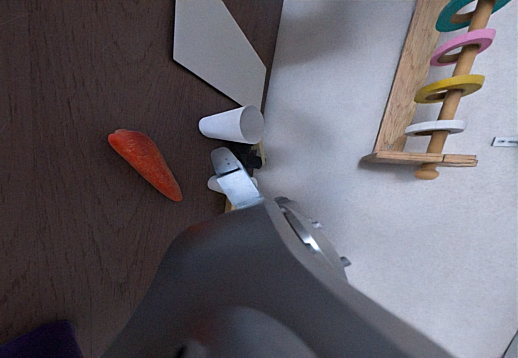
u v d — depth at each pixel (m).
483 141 0.252
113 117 0.156
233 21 0.260
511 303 0.243
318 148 0.384
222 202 0.365
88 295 0.171
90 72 0.136
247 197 0.109
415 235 0.298
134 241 0.203
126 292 0.208
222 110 0.295
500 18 0.239
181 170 0.243
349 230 0.355
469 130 0.259
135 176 0.186
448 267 0.276
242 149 0.334
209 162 0.295
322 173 0.381
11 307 0.126
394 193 0.312
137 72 0.165
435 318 0.287
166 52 0.186
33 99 0.114
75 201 0.146
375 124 0.324
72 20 0.121
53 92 0.121
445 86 0.198
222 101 0.289
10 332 0.129
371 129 0.327
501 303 0.248
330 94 0.366
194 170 0.266
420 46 0.274
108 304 0.192
